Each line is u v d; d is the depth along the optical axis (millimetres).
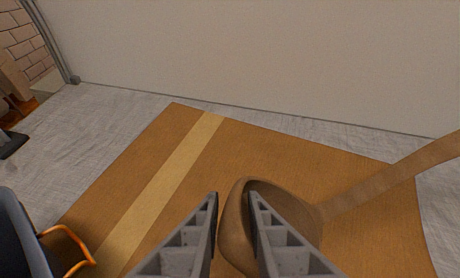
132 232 338
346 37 385
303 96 481
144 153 441
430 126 448
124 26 480
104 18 478
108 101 560
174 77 535
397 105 439
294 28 398
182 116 513
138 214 357
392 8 339
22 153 449
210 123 497
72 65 593
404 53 375
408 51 372
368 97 445
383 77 411
